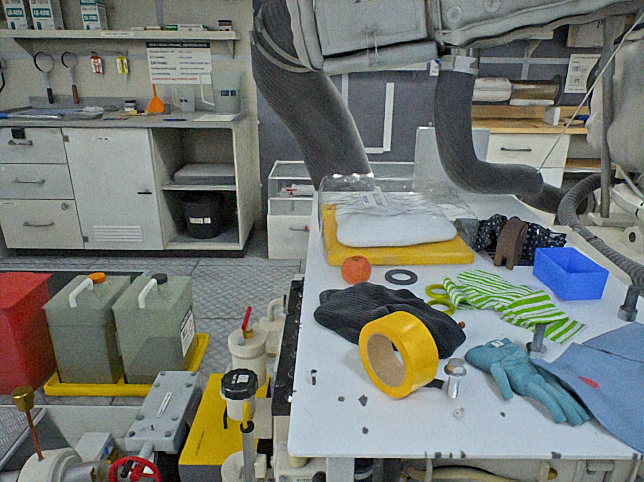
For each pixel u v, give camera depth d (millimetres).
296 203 3232
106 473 1434
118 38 2988
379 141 3348
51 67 3171
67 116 2766
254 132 3327
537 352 759
